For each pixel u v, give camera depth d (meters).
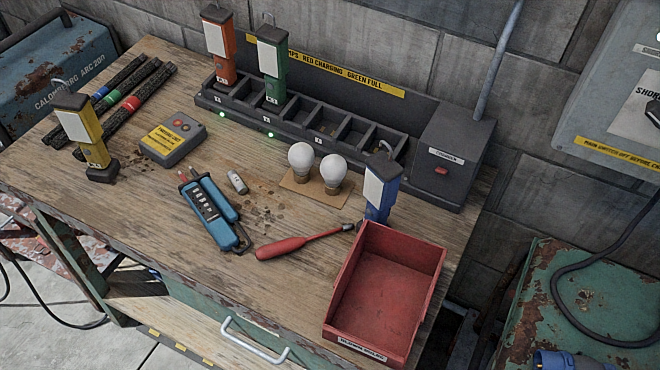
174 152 1.166
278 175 1.179
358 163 1.167
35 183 1.149
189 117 1.228
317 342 0.949
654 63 0.757
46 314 1.875
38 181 1.153
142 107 1.297
